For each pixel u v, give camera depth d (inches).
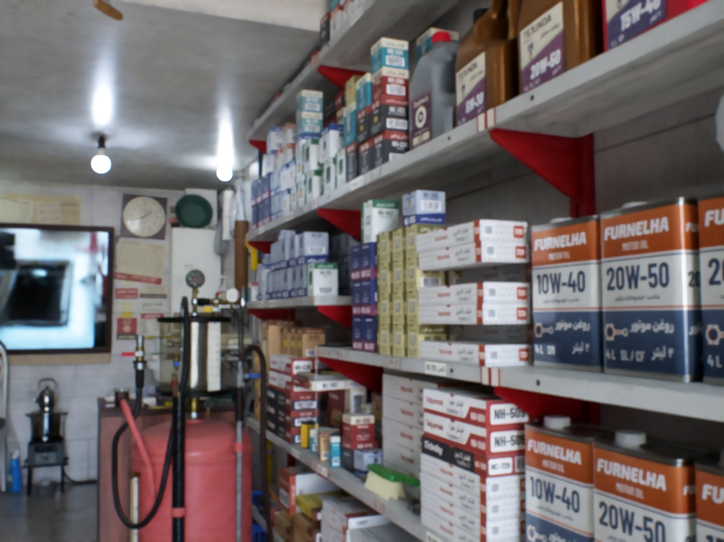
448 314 54.89
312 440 89.61
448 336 61.23
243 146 147.50
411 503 63.74
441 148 56.16
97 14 82.13
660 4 36.81
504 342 55.36
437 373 56.01
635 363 40.17
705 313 36.01
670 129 45.51
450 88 62.93
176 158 158.25
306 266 90.50
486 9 58.13
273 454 137.94
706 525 34.71
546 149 51.74
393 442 71.64
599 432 44.84
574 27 43.73
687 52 37.05
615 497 40.12
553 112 47.86
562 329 46.72
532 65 48.38
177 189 196.97
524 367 48.77
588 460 43.01
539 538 46.89
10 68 99.65
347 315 88.07
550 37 46.24
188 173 175.00
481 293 50.38
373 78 70.17
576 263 45.58
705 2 32.11
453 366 53.65
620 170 49.76
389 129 67.73
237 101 116.45
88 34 87.97
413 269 60.69
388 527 75.76
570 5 44.14
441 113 61.09
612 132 50.61
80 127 131.52
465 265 54.42
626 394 36.46
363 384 87.67
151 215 193.65
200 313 190.64
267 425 107.68
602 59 38.65
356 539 73.05
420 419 66.13
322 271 88.14
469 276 60.53
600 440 42.65
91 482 183.48
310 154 88.62
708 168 42.60
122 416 121.76
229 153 153.77
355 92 75.14
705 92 42.90
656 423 46.15
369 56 87.88
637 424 47.75
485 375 49.28
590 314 44.29
